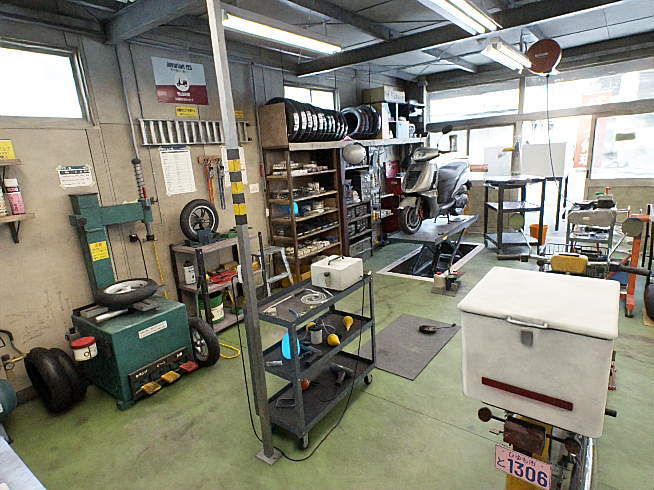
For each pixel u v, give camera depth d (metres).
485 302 1.305
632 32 4.903
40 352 2.539
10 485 0.986
